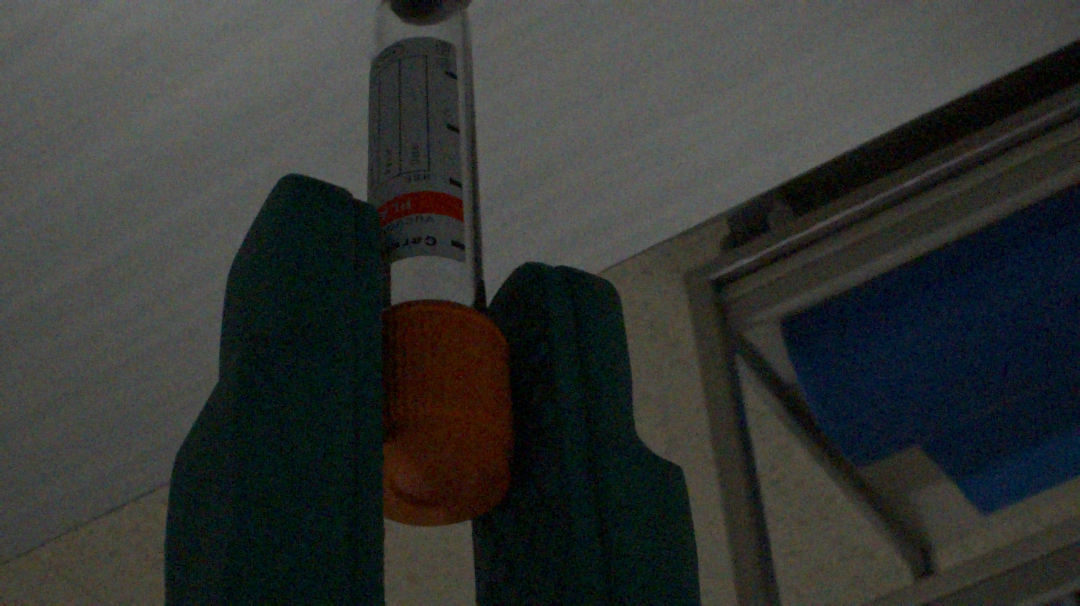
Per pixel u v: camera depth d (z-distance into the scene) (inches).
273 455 5.67
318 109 9.20
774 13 8.90
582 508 6.28
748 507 47.34
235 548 5.34
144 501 69.83
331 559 5.47
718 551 75.06
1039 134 49.71
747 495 47.62
